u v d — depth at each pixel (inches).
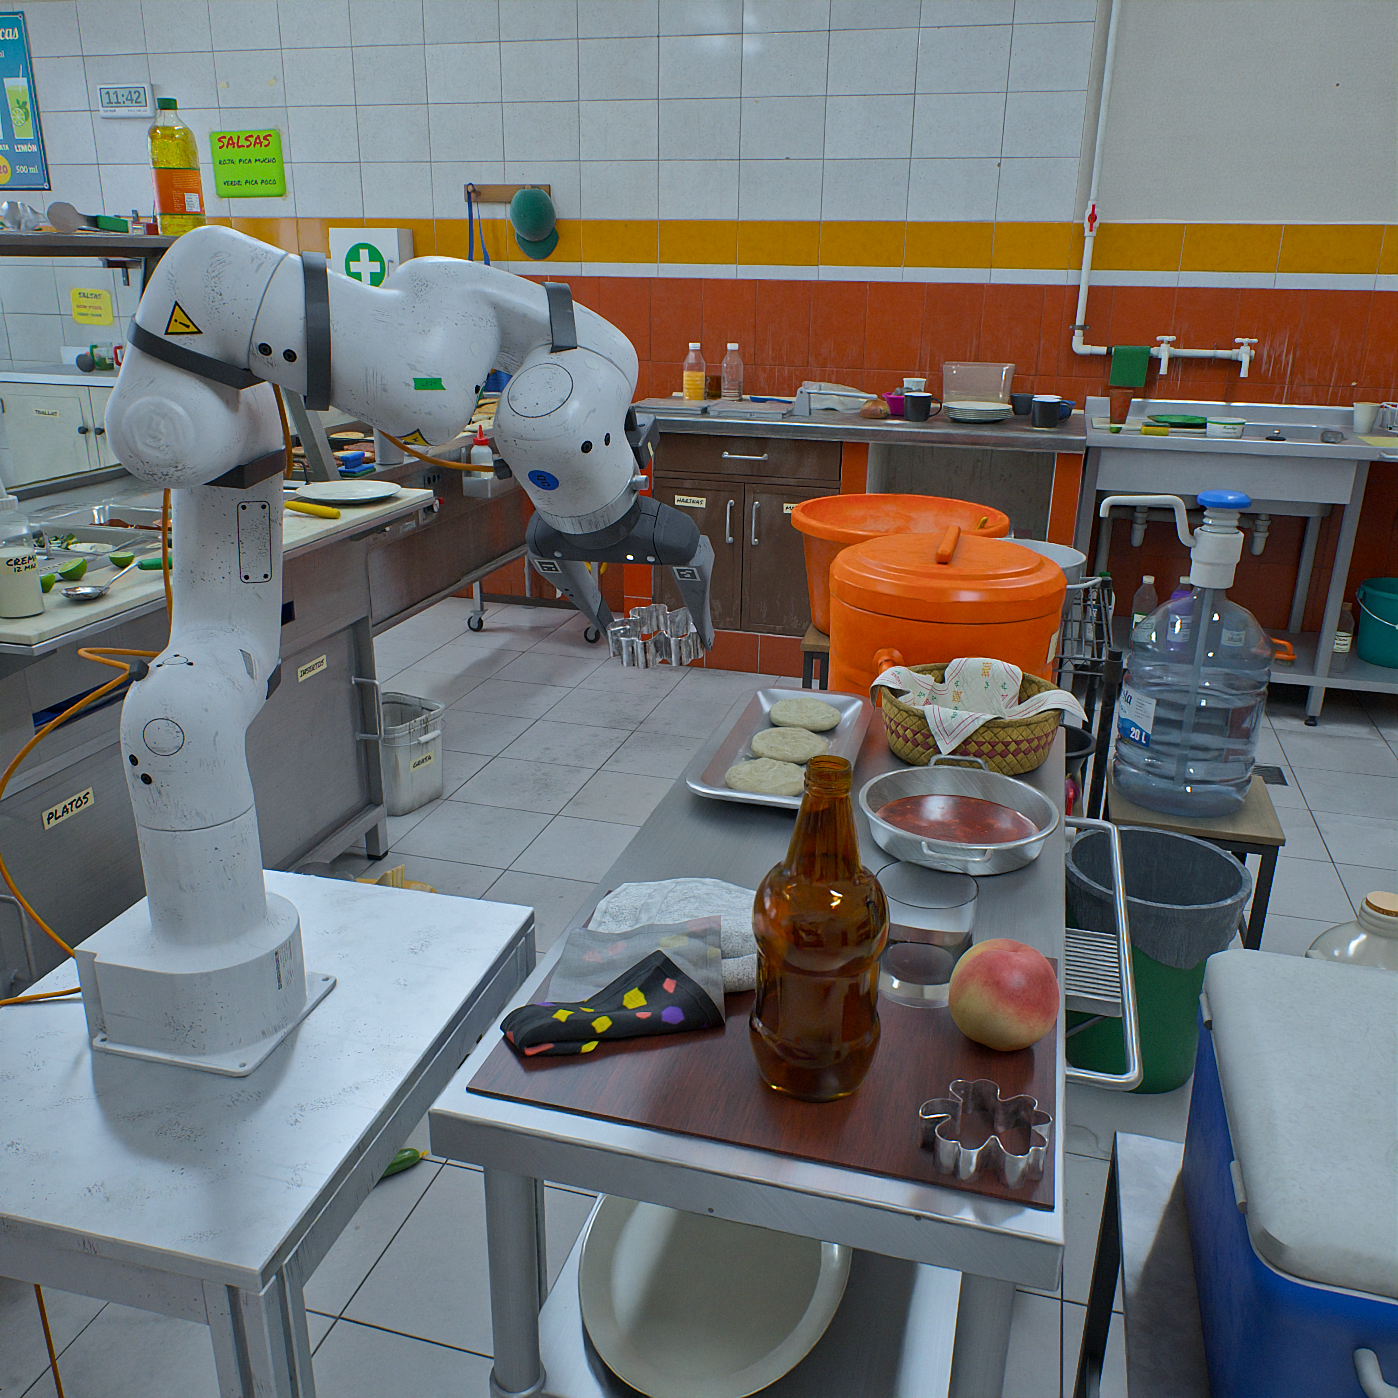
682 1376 37.53
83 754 79.30
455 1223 74.68
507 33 178.54
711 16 170.33
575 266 186.86
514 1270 35.33
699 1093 33.53
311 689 106.36
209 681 32.89
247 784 34.23
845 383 181.44
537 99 180.39
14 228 83.80
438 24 180.82
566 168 182.48
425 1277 70.71
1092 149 163.09
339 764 112.10
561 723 154.77
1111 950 76.83
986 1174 30.70
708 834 48.85
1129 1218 51.04
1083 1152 81.38
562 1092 33.49
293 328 29.01
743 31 169.82
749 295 181.15
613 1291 40.58
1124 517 174.21
